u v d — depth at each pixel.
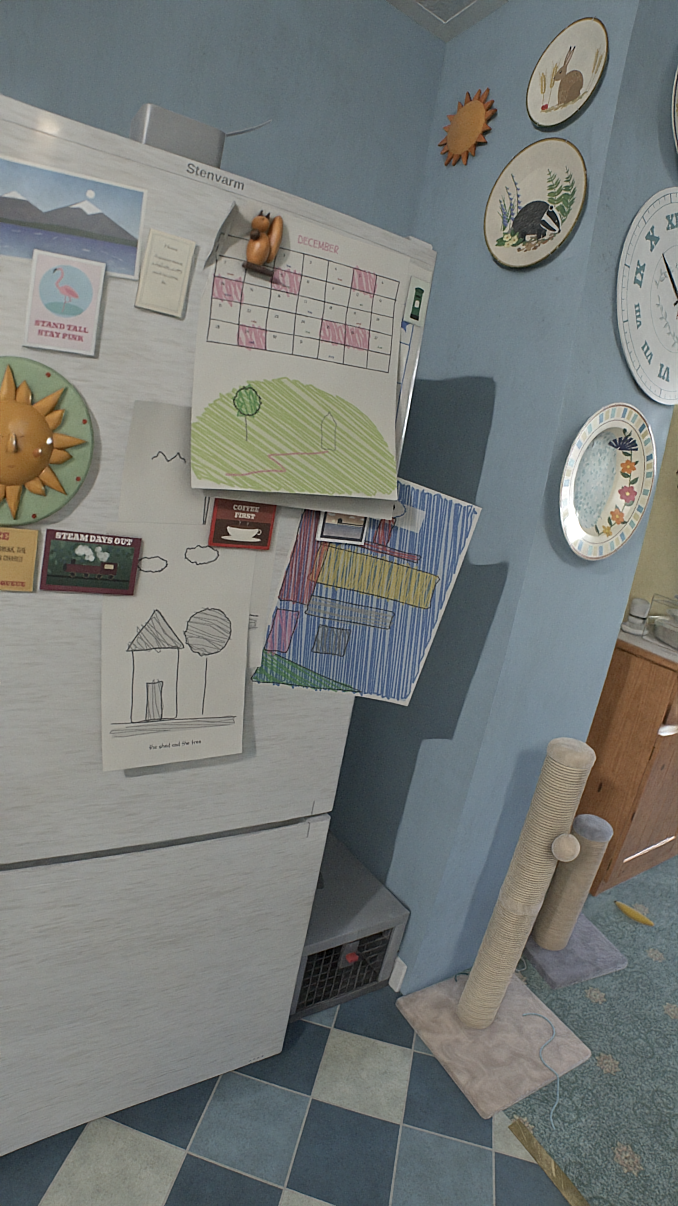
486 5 1.229
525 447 1.231
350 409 0.853
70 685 0.779
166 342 0.713
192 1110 1.128
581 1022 1.486
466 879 1.478
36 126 0.567
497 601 1.299
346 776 1.753
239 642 0.885
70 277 0.630
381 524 0.958
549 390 1.176
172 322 0.709
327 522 0.901
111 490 0.735
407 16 1.304
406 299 0.861
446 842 1.414
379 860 1.623
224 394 0.761
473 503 1.355
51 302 0.628
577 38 1.049
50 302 0.628
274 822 1.075
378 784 1.631
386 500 0.926
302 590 0.920
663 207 1.119
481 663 1.335
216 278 0.717
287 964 1.167
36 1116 0.959
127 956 0.956
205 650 0.860
